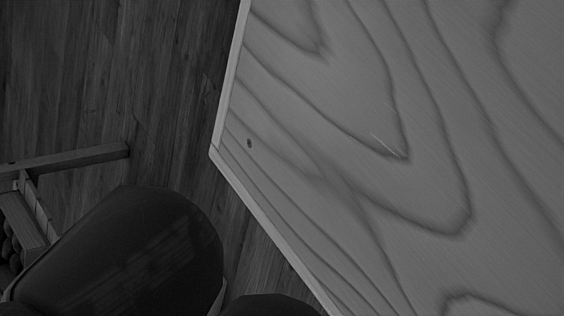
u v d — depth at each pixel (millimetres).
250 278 3130
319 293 931
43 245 3361
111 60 3714
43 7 4189
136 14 3476
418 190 787
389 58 789
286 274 2948
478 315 754
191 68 3214
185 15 3187
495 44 693
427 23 746
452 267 770
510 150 698
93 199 4094
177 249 86
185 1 3171
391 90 794
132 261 84
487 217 728
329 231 899
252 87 966
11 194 3520
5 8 4582
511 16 676
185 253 87
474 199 736
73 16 3941
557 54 649
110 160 3698
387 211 825
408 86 776
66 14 3996
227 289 3268
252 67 960
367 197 844
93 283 82
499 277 729
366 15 804
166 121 3425
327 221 899
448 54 733
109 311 82
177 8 3223
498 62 693
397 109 792
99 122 3907
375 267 851
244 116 987
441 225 772
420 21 752
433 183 771
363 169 842
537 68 665
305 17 874
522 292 712
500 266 726
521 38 672
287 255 966
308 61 881
